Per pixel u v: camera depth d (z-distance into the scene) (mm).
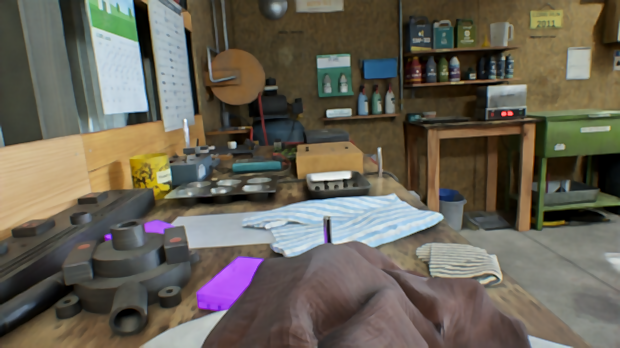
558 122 2797
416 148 3368
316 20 3166
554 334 363
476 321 367
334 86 3271
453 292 370
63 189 785
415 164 3396
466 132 2854
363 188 883
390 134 3374
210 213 841
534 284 2180
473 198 3517
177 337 313
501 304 420
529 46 3261
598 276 2216
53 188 753
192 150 1466
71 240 591
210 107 2180
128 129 1109
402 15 3179
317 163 1129
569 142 2830
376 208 723
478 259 499
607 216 3184
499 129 2857
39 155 718
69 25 1068
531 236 2874
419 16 3185
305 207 736
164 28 1463
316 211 727
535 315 395
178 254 500
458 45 3056
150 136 1271
